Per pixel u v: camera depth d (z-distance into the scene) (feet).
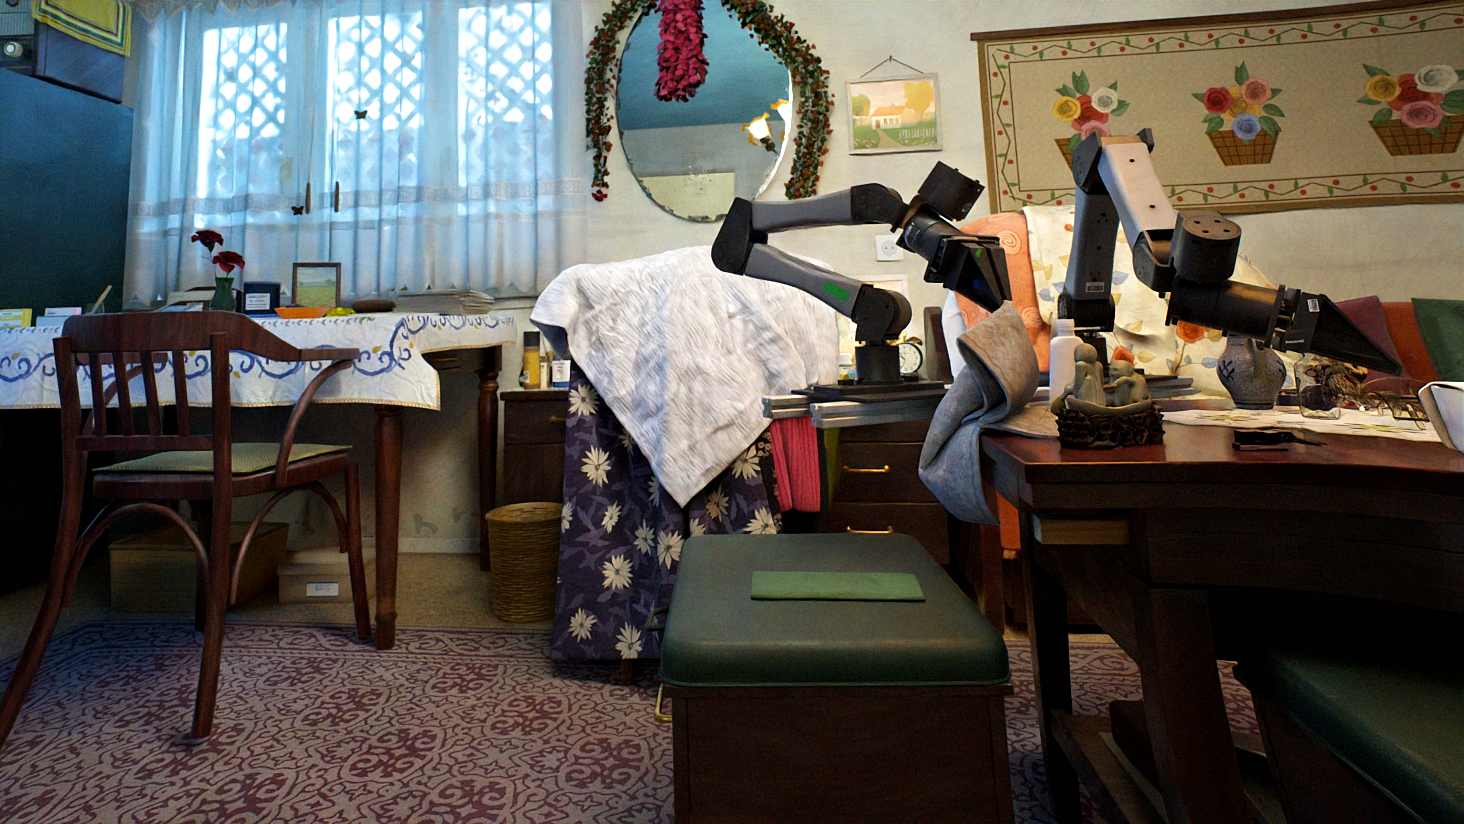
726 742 2.780
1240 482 2.573
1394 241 8.271
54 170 8.833
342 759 4.772
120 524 9.899
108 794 4.685
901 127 9.098
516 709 5.338
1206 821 2.591
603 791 4.363
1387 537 2.610
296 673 5.991
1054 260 6.607
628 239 9.422
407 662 6.145
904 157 9.078
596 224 9.500
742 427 5.530
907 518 7.323
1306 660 2.596
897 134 9.096
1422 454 2.743
